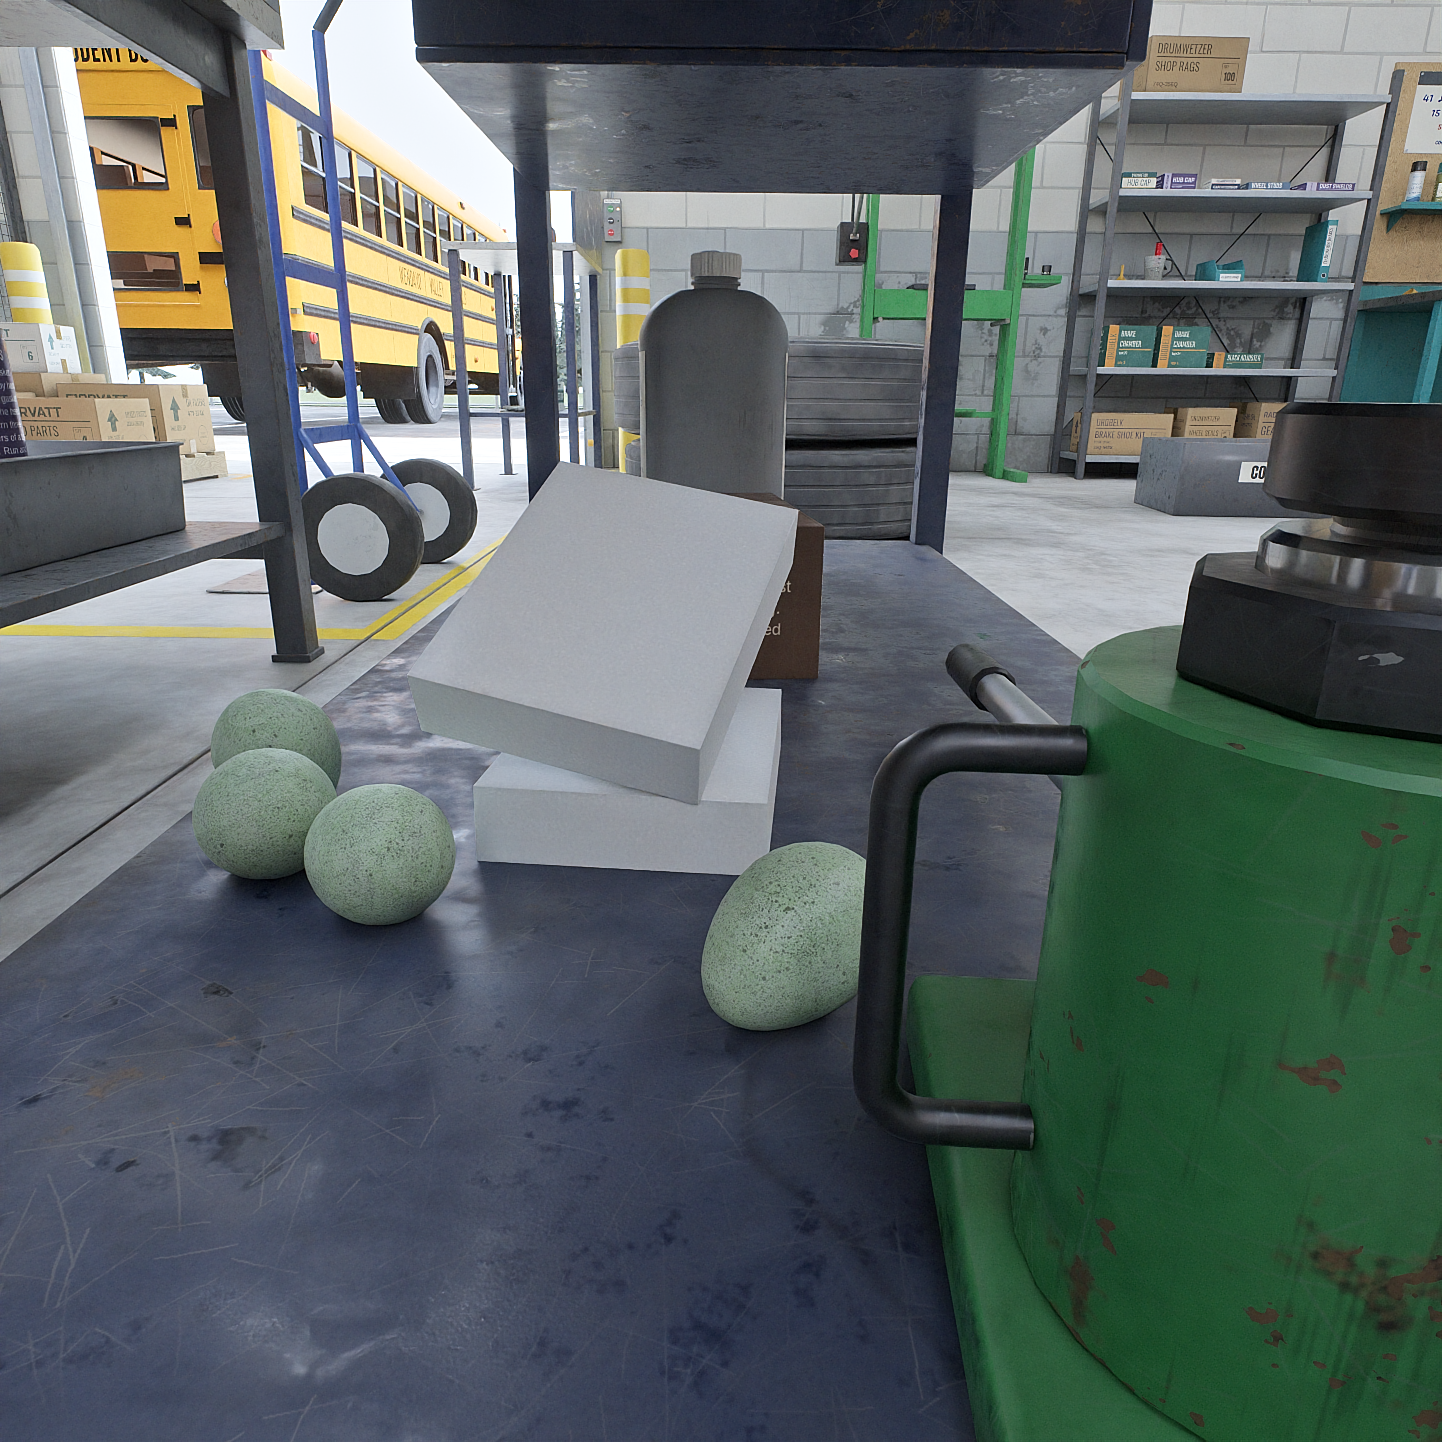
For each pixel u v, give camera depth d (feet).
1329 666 0.516
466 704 1.480
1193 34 16.115
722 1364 0.763
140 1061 1.097
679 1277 0.837
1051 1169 0.689
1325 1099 0.520
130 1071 1.080
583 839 1.541
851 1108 1.037
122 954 1.302
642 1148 0.979
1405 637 0.497
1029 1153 0.730
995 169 3.855
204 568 7.806
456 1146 0.979
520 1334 0.785
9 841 3.119
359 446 7.672
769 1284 0.831
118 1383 0.743
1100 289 15.954
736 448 3.747
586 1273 0.840
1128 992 0.595
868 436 9.000
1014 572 8.030
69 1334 0.781
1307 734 0.520
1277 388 17.843
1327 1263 0.544
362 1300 0.813
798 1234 0.881
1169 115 15.970
